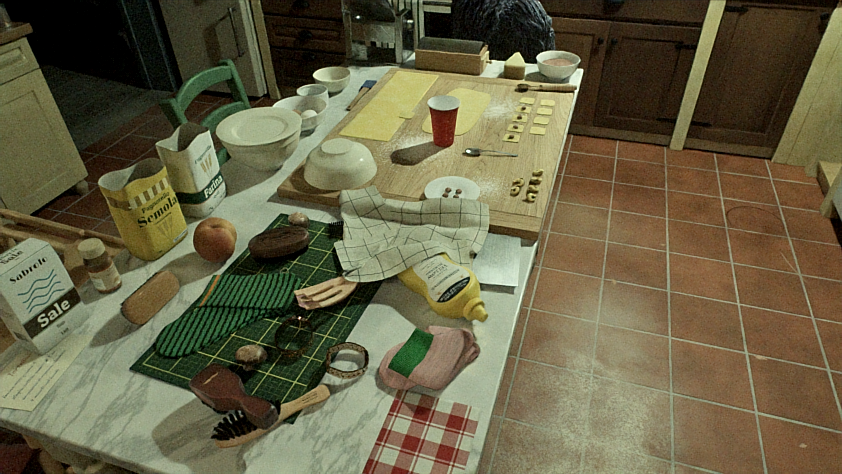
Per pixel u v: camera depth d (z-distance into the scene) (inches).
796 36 103.54
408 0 118.79
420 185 49.69
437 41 71.93
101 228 104.24
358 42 77.19
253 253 42.23
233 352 36.04
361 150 50.70
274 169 53.95
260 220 47.57
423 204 46.82
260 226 46.89
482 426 31.58
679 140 121.61
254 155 50.78
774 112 112.58
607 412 71.20
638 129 122.96
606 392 73.59
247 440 30.84
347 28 74.39
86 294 40.73
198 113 142.34
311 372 34.67
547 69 68.15
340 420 32.05
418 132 57.59
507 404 72.48
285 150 51.89
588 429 69.34
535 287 89.69
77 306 37.68
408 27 73.78
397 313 38.66
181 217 44.79
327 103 65.01
